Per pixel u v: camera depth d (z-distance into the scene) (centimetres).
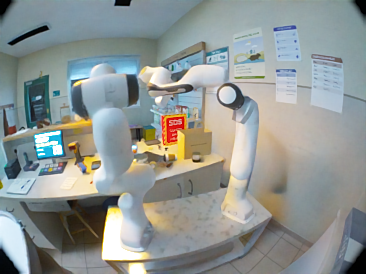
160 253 44.7
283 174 102.4
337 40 33.9
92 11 134.3
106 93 31.1
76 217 107.2
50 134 77.1
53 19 97.5
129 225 49.0
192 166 101.5
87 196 63.1
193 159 106.8
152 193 86.7
